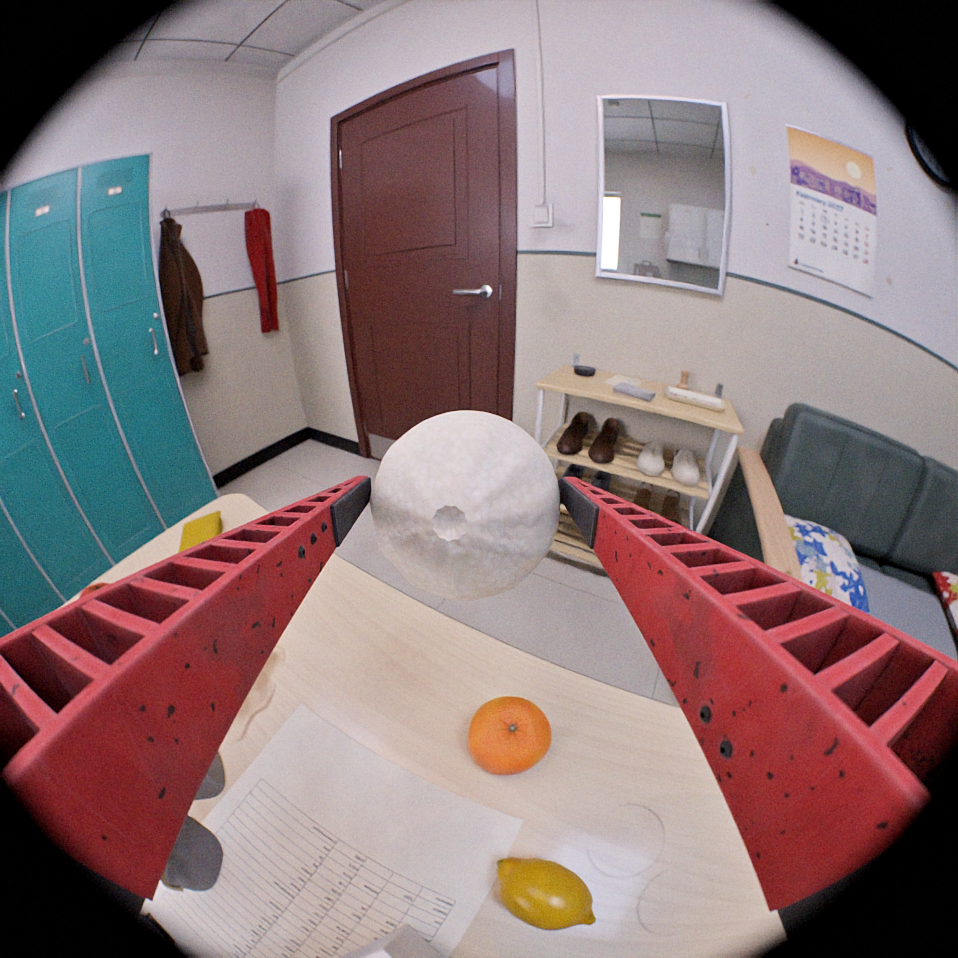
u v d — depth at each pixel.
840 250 0.531
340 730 0.229
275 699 0.245
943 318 0.338
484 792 0.191
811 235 0.573
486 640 0.314
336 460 2.152
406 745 0.224
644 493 1.248
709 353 0.964
